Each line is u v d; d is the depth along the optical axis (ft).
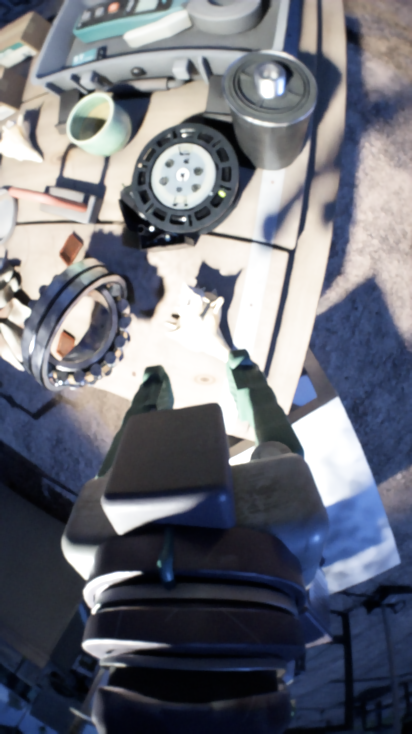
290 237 0.922
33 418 4.197
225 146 0.732
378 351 2.504
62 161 1.034
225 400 1.192
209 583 0.169
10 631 2.417
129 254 1.107
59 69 0.779
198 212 0.842
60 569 3.716
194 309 0.964
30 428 4.312
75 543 0.236
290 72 0.431
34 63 0.842
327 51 0.640
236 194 0.885
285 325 1.153
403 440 2.676
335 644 3.336
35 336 0.764
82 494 0.292
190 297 0.963
